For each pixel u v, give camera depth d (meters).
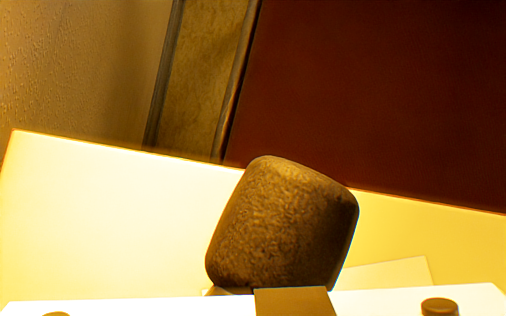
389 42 0.757
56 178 0.495
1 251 0.480
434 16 0.759
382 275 0.424
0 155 0.582
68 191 0.489
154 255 0.459
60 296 0.459
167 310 0.123
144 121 1.193
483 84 0.717
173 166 0.482
